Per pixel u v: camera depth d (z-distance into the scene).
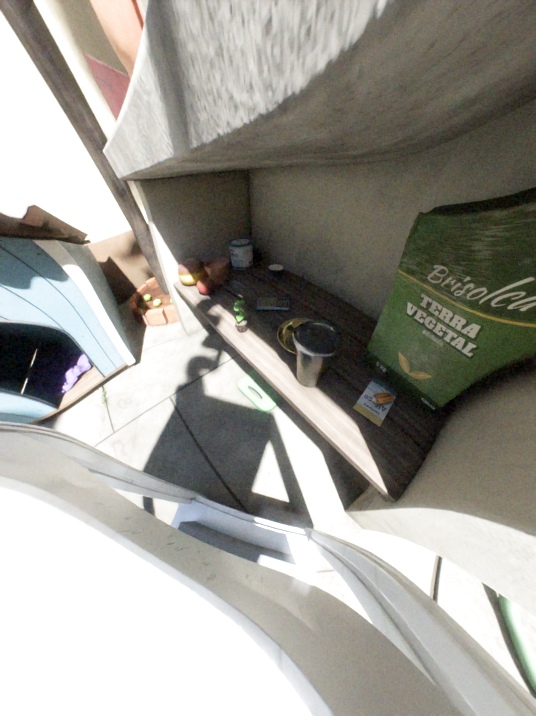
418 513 0.261
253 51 0.104
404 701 0.054
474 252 0.228
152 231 0.687
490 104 0.198
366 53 0.076
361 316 0.679
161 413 0.844
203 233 0.804
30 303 0.526
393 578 0.134
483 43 0.095
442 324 0.308
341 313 0.688
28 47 0.534
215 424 0.812
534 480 0.175
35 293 0.518
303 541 0.429
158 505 0.601
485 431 0.253
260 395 0.871
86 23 0.810
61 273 0.524
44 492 0.061
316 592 0.070
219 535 0.405
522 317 0.228
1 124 0.795
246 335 0.631
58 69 0.543
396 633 0.129
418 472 0.349
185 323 1.070
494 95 0.175
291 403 0.497
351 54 0.078
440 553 0.271
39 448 0.108
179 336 1.142
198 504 0.497
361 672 0.051
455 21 0.076
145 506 0.593
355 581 0.176
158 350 1.081
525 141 0.295
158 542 0.059
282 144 0.156
